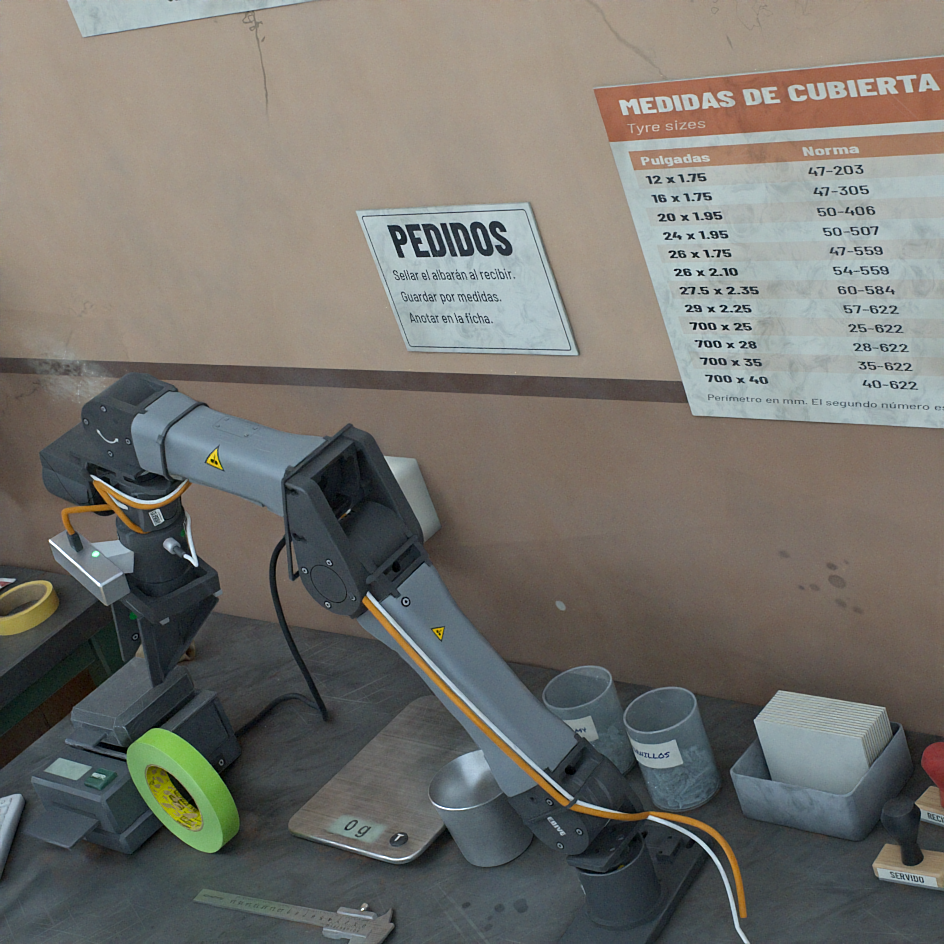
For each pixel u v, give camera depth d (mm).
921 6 1273
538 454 1768
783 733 1593
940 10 1266
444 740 1837
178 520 1649
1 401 2340
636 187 1513
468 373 1767
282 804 1863
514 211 1611
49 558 2486
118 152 1917
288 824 1797
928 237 1366
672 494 1685
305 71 1682
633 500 1721
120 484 1619
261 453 1487
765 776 1636
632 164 1502
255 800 1884
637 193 1515
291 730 1980
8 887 1889
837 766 1573
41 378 2251
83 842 1918
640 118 1472
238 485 1506
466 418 1804
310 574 1485
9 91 1976
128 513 1621
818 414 1523
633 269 1568
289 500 1449
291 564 1493
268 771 1924
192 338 2013
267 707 2022
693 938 1504
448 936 1603
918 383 1444
